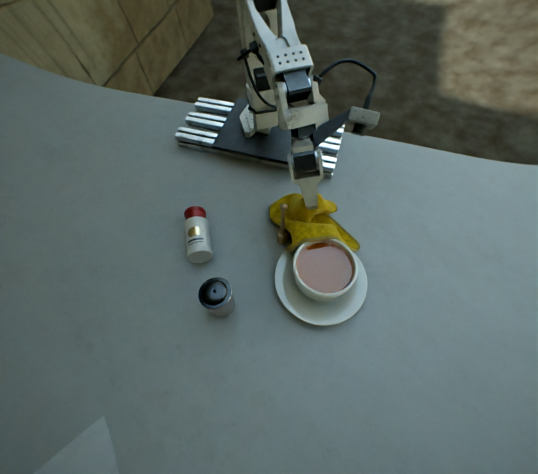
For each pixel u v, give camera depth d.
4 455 0.372
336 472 0.351
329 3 2.491
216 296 0.382
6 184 0.564
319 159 0.360
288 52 0.336
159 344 0.422
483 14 2.293
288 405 0.385
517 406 0.391
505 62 2.020
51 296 0.456
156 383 0.396
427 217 0.532
